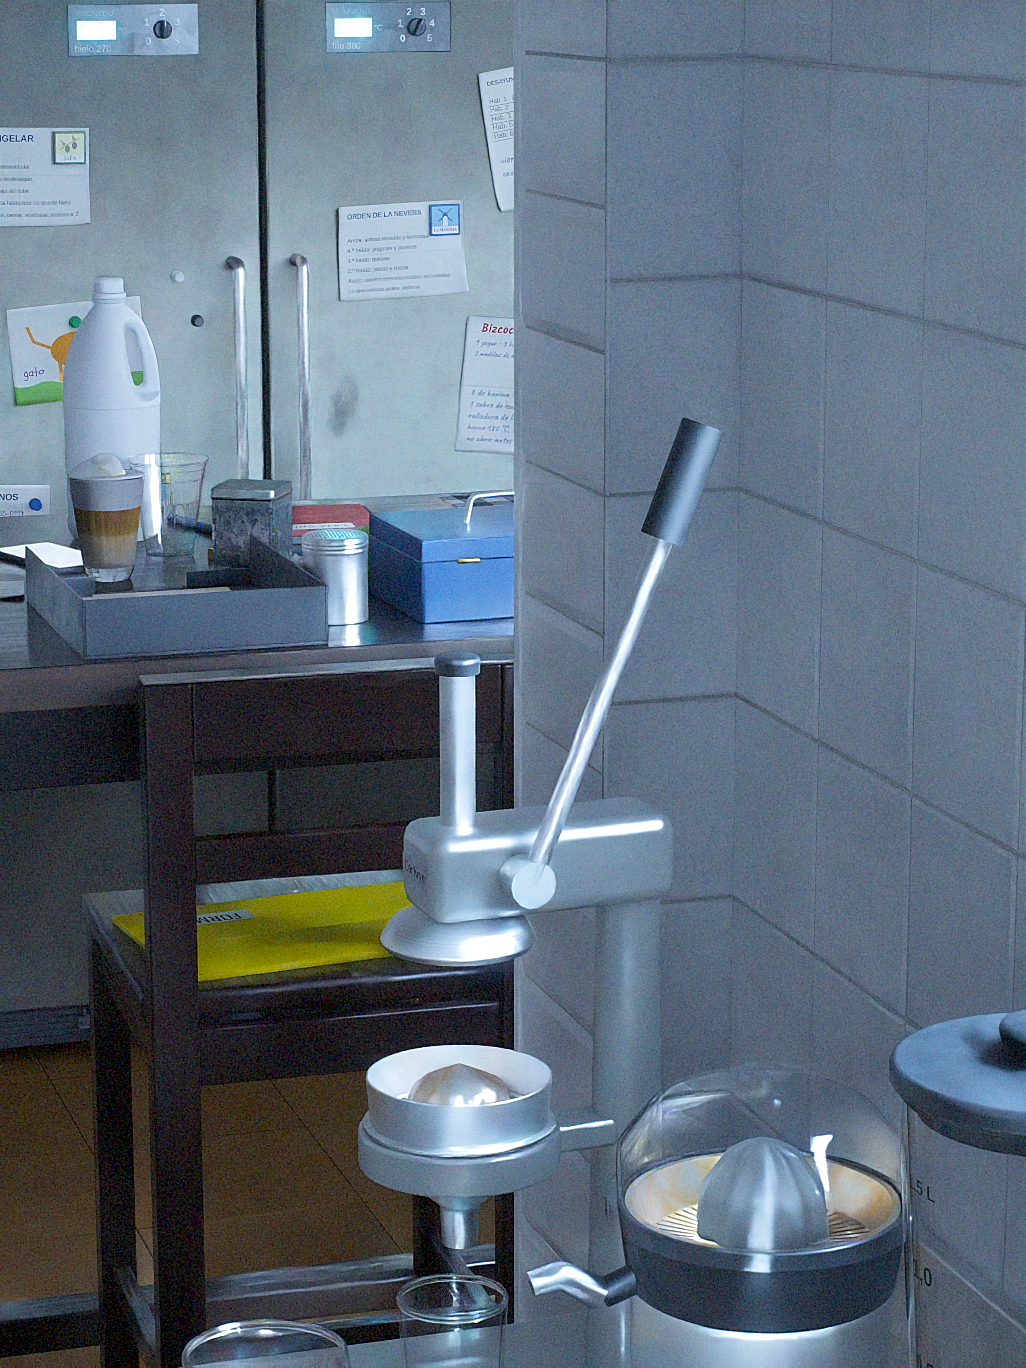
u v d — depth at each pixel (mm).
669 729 2426
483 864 1953
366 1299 3874
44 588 3486
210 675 3279
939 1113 1510
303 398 5283
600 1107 2042
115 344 3891
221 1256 4671
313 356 5329
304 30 5216
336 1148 5090
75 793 5354
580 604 2440
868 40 2135
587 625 2436
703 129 2340
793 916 2356
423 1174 1961
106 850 5390
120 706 3364
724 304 2372
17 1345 3851
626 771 2422
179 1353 3405
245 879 3328
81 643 3305
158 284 5227
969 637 2053
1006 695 2009
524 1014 2638
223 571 3657
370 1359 2099
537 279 2483
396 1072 2046
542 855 1941
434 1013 3413
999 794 2028
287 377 5322
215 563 3723
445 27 5283
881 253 2138
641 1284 1824
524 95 2483
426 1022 3413
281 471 5351
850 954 2263
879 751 2194
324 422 5357
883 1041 2220
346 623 3470
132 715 3370
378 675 3316
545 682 2530
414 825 1979
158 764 3271
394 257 5335
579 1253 2544
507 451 5458
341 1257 4668
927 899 2139
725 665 2429
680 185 2343
